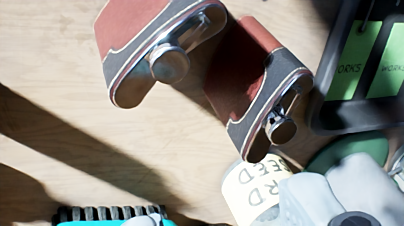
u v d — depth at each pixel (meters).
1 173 0.396
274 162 0.492
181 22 0.238
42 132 0.384
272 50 0.327
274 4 0.386
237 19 0.379
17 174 0.404
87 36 0.341
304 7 0.400
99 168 0.438
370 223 0.087
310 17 0.410
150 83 0.257
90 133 0.405
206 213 0.556
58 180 0.429
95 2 0.325
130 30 0.268
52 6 0.314
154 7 0.264
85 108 0.385
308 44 0.432
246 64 0.347
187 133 0.451
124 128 0.417
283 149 0.527
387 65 0.489
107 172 0.446
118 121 0.408
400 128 0.601
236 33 0.372
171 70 0.237
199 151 0.475
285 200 0.104
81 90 0.372
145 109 0.411
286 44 0.422
